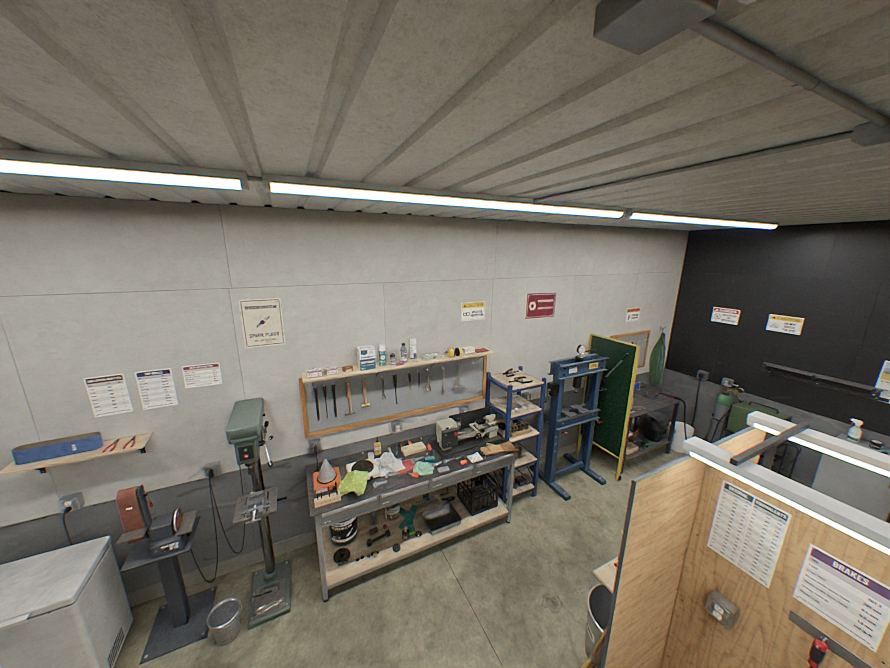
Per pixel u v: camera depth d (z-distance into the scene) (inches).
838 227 136.58
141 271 86.91
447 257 124.80
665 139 38.33
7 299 77.47
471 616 101.18
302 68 23.71
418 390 130.94
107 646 85.57
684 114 31.30
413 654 91.55
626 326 181.23
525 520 137.61
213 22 19.95
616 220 131.59
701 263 182.94
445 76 24.72
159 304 90.07
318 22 18.97
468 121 33.15
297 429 114.16
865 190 68.63
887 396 129.30
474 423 136.37
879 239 127.47
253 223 95.44
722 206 91.78
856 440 133.96
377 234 111.54
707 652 67.18
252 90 26.96
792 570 53.89
